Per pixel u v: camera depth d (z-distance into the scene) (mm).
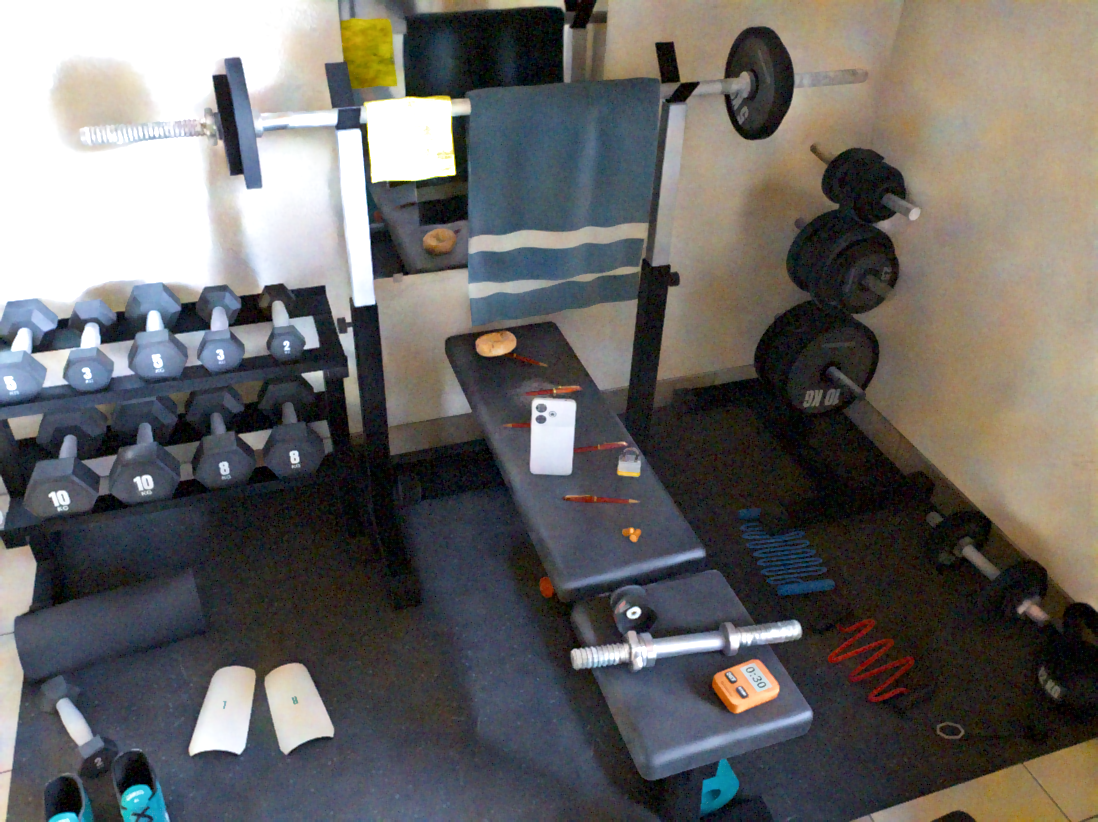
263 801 1672
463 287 2256
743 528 2276
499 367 2021
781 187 2393
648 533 1624
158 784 1626
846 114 2330
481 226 1839
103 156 1823
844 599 2108
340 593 2071
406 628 1998
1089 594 1974
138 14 1704
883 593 2126
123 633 1838
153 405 2022
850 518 2325
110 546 2162
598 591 1558
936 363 2301
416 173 1730
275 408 2118
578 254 1945
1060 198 1876
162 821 1554
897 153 2308
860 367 2329
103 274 1955
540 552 1612
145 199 1896
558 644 1978
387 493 2149
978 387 2180
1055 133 1862
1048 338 1963
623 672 1385
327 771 1723
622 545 1598
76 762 1670
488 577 2124
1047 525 2051
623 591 1447
